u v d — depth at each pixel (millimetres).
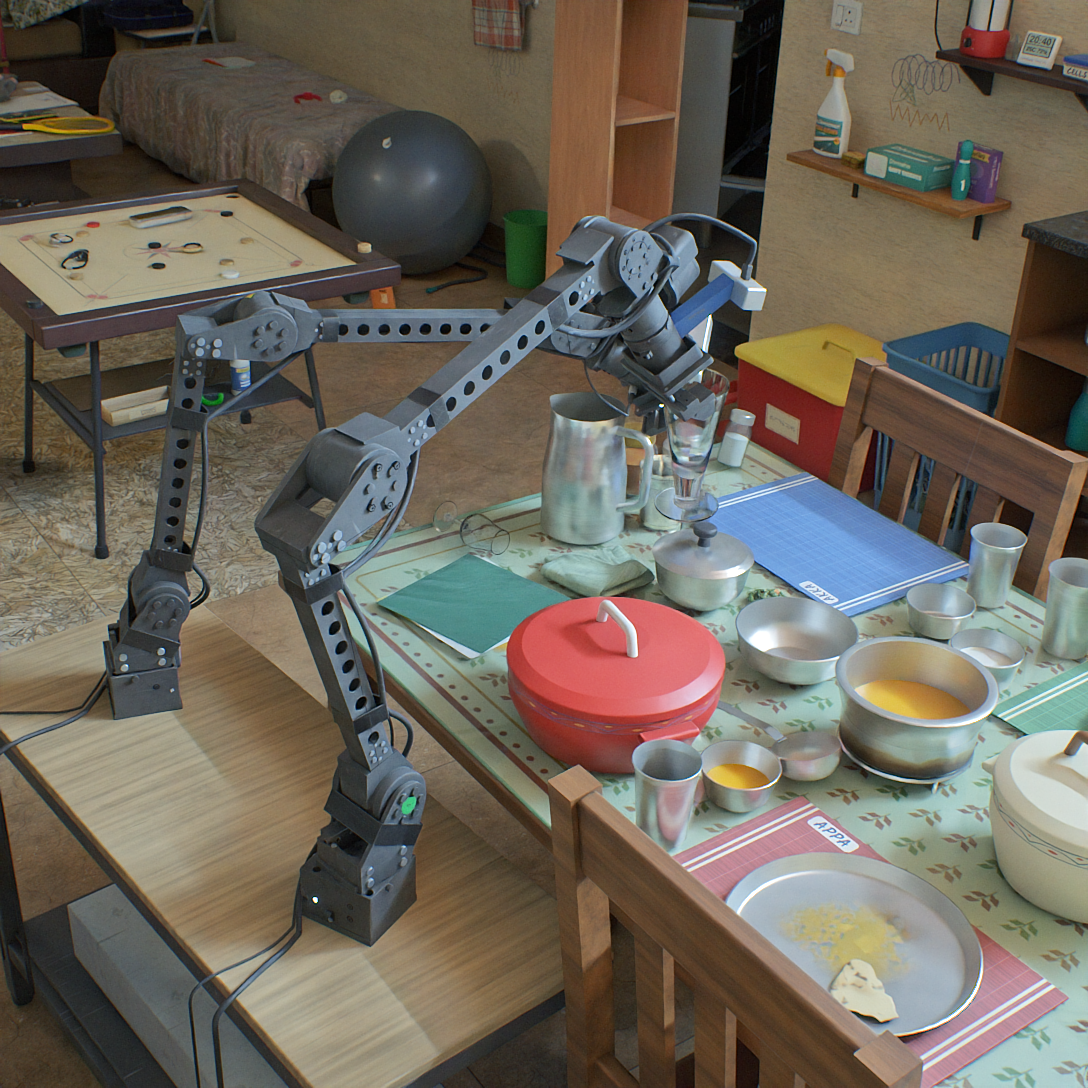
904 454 2303
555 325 1562
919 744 1649
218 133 5928
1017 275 3803
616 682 1658
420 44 5890
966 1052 1356
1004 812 1518
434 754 2977
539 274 5377
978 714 1646
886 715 1639
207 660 2129
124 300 3354
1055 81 3399
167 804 1849
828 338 4080
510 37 5263
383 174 5127
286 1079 1531
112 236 3749
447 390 1476
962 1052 1356
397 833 1629
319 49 6592
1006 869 1546
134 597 1967
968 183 3719
